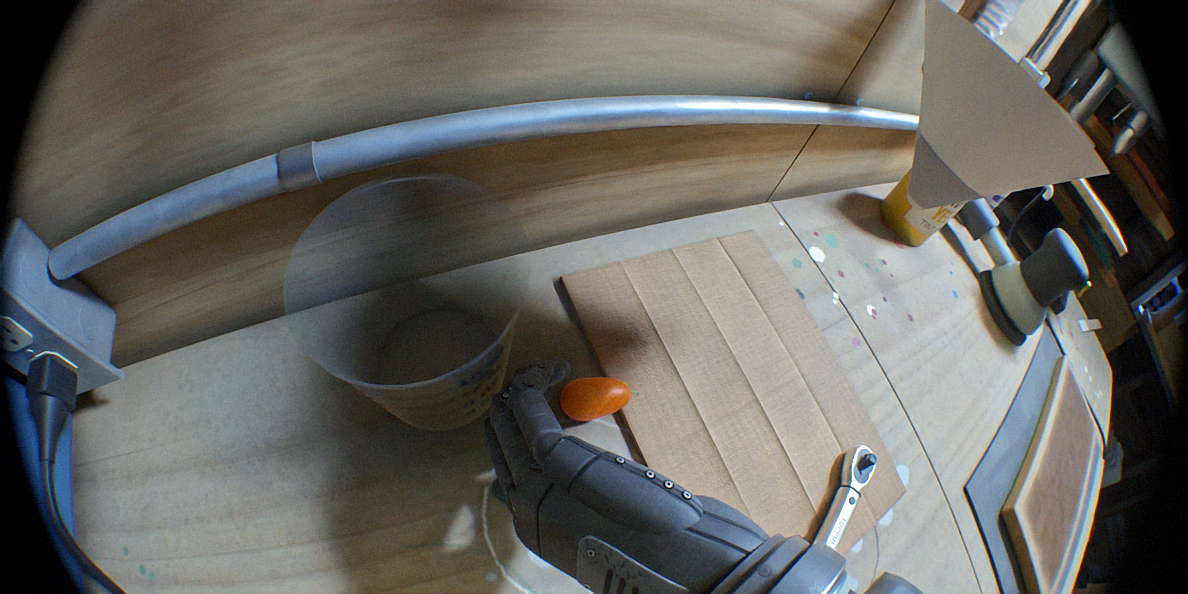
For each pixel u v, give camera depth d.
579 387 0.215
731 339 0.272
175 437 0.160
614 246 0.300
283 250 0.192
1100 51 0.250
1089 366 0.415
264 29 0.100
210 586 0.125
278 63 0.114
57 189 0.075
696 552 0.101
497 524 0.189
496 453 0.161
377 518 0.176
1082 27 0.287
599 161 0.249
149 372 0.171
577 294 0.267
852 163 0.394
